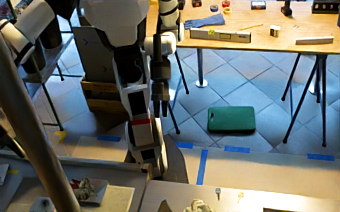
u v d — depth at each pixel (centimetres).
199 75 303.9
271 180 238.0
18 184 139.0
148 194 131.7
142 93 173.8
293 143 259.2
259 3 239.7
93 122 287.6
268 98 293.8
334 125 268.7
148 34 226.6
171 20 156.7
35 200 131.1
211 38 217.2
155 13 244.5
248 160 250.7
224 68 325.2
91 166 142.7
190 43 216.6
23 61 122.9
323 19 225.6
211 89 306.3
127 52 157.1
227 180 240.2
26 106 48.8
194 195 130.1
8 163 146.7
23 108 48.4
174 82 316.0
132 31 145.1
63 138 277.3
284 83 305.6
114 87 273.5
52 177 57.2
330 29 217.3
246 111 280.9
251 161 249.9
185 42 217.7
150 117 183.6
